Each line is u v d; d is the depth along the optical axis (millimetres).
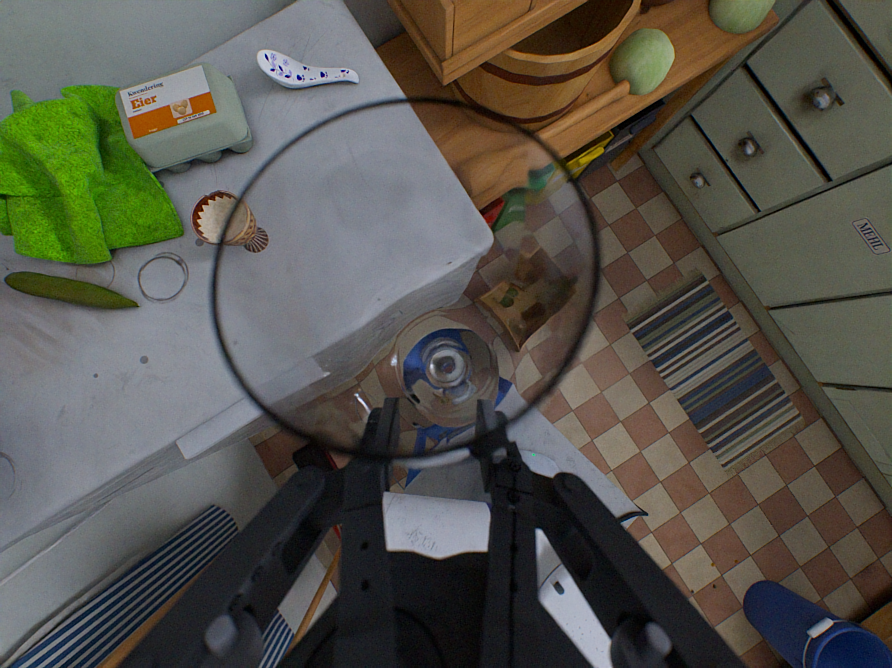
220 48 482
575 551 101
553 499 103
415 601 73
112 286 456
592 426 1279
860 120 751
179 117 399
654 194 1347
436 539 337
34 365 448
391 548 327
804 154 873
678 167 1195
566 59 524
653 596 74
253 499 1052
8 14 414
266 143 471
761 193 1007
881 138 739
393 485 1261
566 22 710
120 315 453
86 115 426
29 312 453
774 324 1253
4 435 441
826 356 1104
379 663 57
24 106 414
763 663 1218
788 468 1269
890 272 849
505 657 58
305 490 98
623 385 1291
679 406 1285
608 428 1278
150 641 64
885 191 778
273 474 1200
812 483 1265
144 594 607
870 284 898
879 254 847
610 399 1287
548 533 107
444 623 69
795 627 1053
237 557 80
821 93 770
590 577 89
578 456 584
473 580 77
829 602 1234
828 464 1270
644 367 1296
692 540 1249
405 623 69
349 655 58
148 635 65
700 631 68
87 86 461
